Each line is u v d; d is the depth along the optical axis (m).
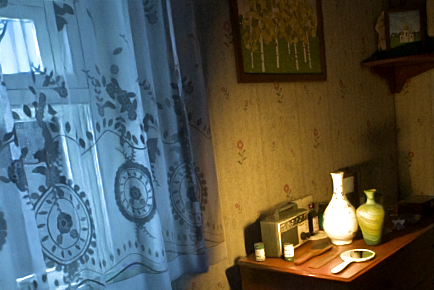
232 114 1.743
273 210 1.951
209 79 1.648
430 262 1.906
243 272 1.688
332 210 1.697
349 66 2.376
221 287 1.735
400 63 2.512
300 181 2.090
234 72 1.743
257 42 1.823
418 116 2.711
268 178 1.918
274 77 1.899
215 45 1.664
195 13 1.588
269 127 1.910
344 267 1.454
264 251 1.638
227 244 1.750
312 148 2.152
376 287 1.543
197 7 1.593
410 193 2.841
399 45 2.533
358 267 1.461
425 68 2.612
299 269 1.504
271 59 1.892
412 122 2.742
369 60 2.534
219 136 1.696
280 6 1.921
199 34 1.605
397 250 1.616
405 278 1.720
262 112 1.873
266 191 1.912
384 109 2.693
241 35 1.753
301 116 2.077
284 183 2.002
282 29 1.938
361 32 2.455
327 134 2.244
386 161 2.739
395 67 2.723
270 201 1.934
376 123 2.624
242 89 1.779
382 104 2.671
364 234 1.671
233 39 1.726
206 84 1.638
